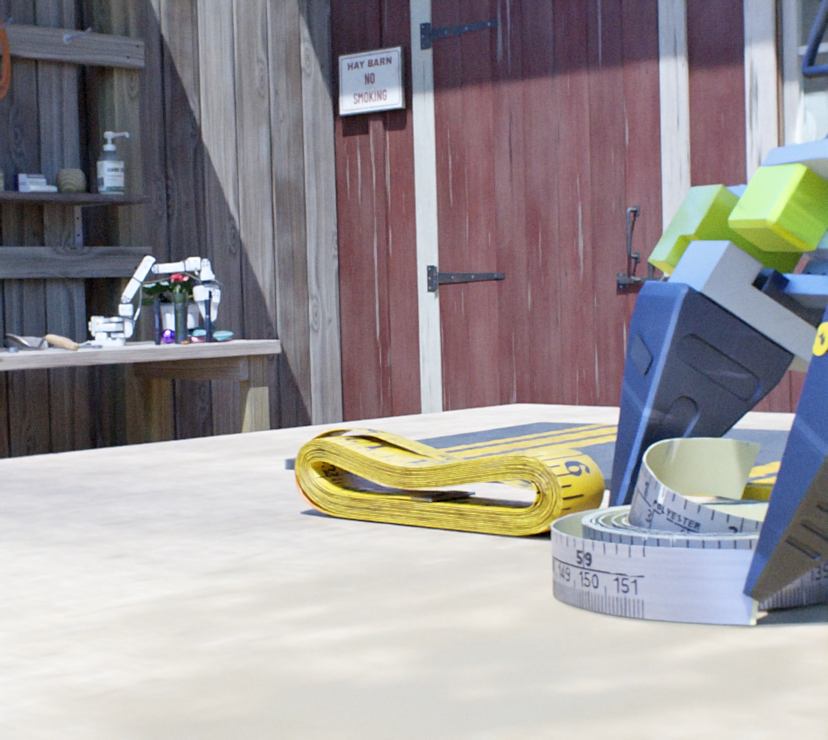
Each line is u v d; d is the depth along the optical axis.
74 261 4.666
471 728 0.244
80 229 4.722
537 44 5.030
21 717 0.261
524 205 5.102
